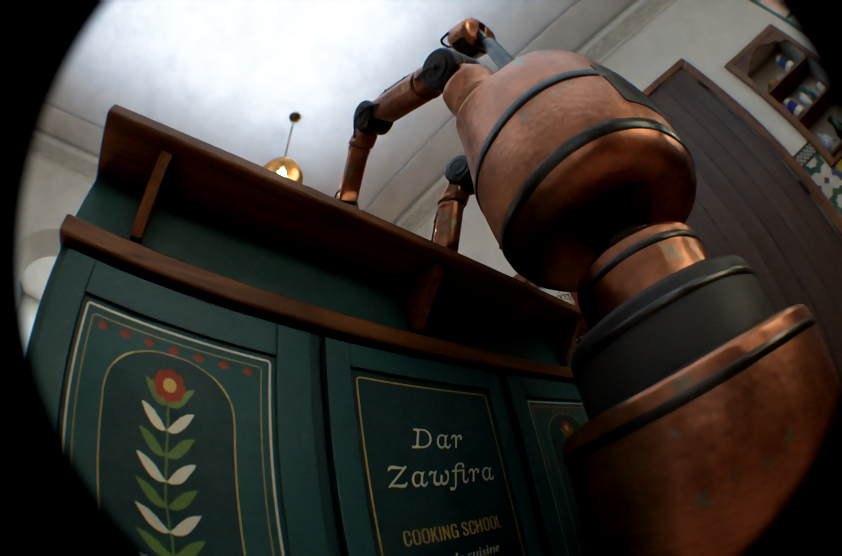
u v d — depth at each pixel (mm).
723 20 1513
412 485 485
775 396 220
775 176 1214
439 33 2272
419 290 722
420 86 885
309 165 2911
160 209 466
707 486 219
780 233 1157
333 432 457
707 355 278
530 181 538
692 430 254
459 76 760
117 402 279
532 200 541
